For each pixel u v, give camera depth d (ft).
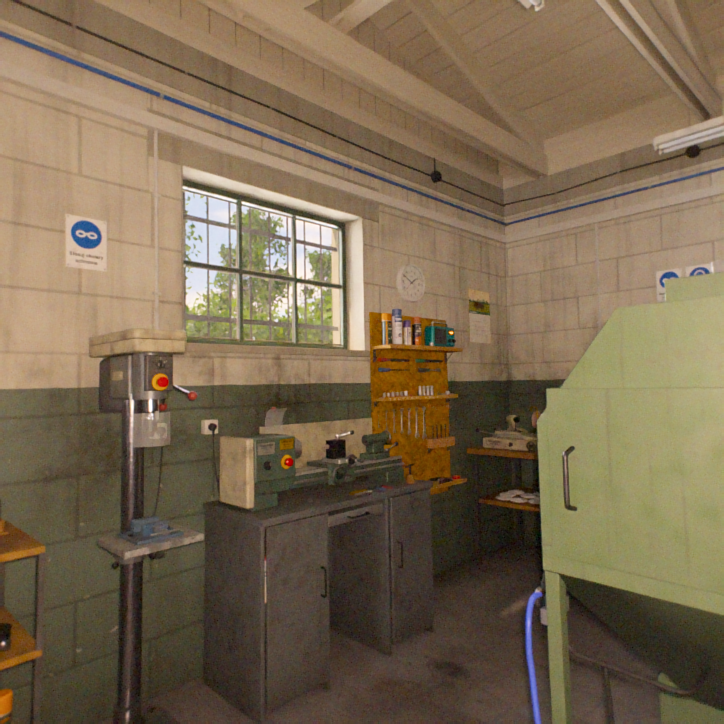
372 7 8.720
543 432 4.371
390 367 11.581
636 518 3.846
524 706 7.425
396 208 11.952
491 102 12.918
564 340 13.979
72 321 7.287
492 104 12.973
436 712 7.313
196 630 8.305
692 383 3.636
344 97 11.324
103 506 7.449
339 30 9.254
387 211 11.855
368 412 11.133
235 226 10.046
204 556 8.448
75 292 7.338
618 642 9.181
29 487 6.858
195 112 8.724
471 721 7.116
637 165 12.832
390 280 11.816
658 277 12.442
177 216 8.412
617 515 3.937
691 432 3.617
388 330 11.101
